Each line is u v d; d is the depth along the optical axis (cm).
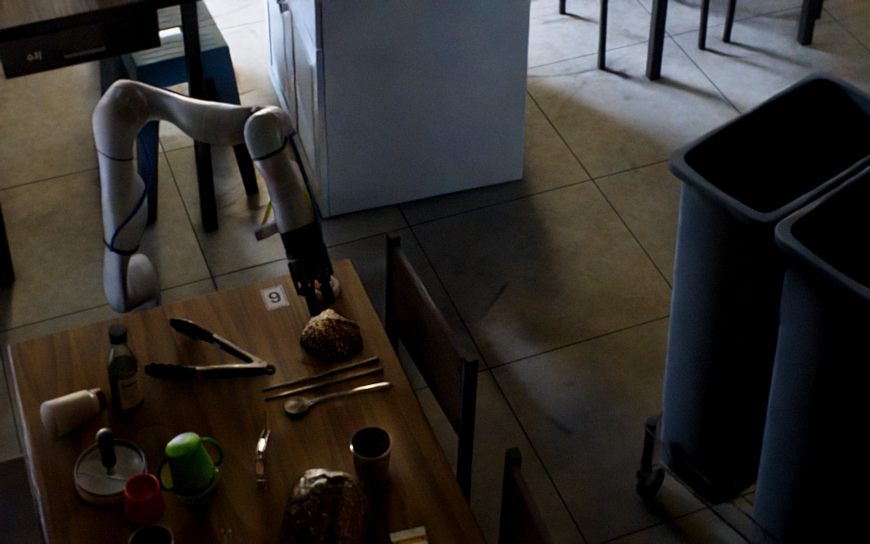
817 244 291.5
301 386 270.6
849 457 291.9
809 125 324.3
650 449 338.5
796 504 306.3
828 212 288.8
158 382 271.3
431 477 254.2
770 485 311.3
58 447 259.1
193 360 275.7
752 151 315.3
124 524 246.1
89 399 261.4
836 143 323.0
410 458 257.4
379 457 246.8
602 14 477.2
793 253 275.9
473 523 246.6
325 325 276.5
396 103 414.7
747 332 301.1
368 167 423.7
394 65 407.6
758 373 311.1
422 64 410.2
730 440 319.3
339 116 411.2
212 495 247.6
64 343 279.0
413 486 252.6
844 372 280.0
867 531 313.2
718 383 312.8
